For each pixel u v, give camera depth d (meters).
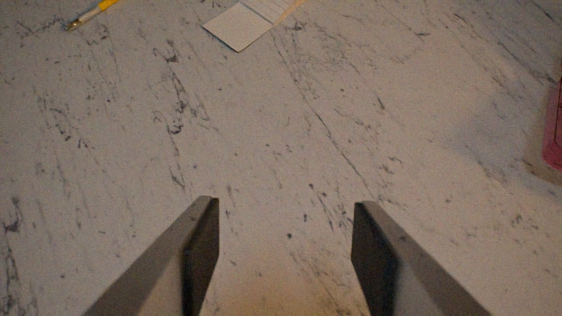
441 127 0.358
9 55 0.422
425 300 0.058
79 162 0.357
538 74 0.381
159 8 0.447
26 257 0.317
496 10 0.422
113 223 0.328
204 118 0.373
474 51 0.397
